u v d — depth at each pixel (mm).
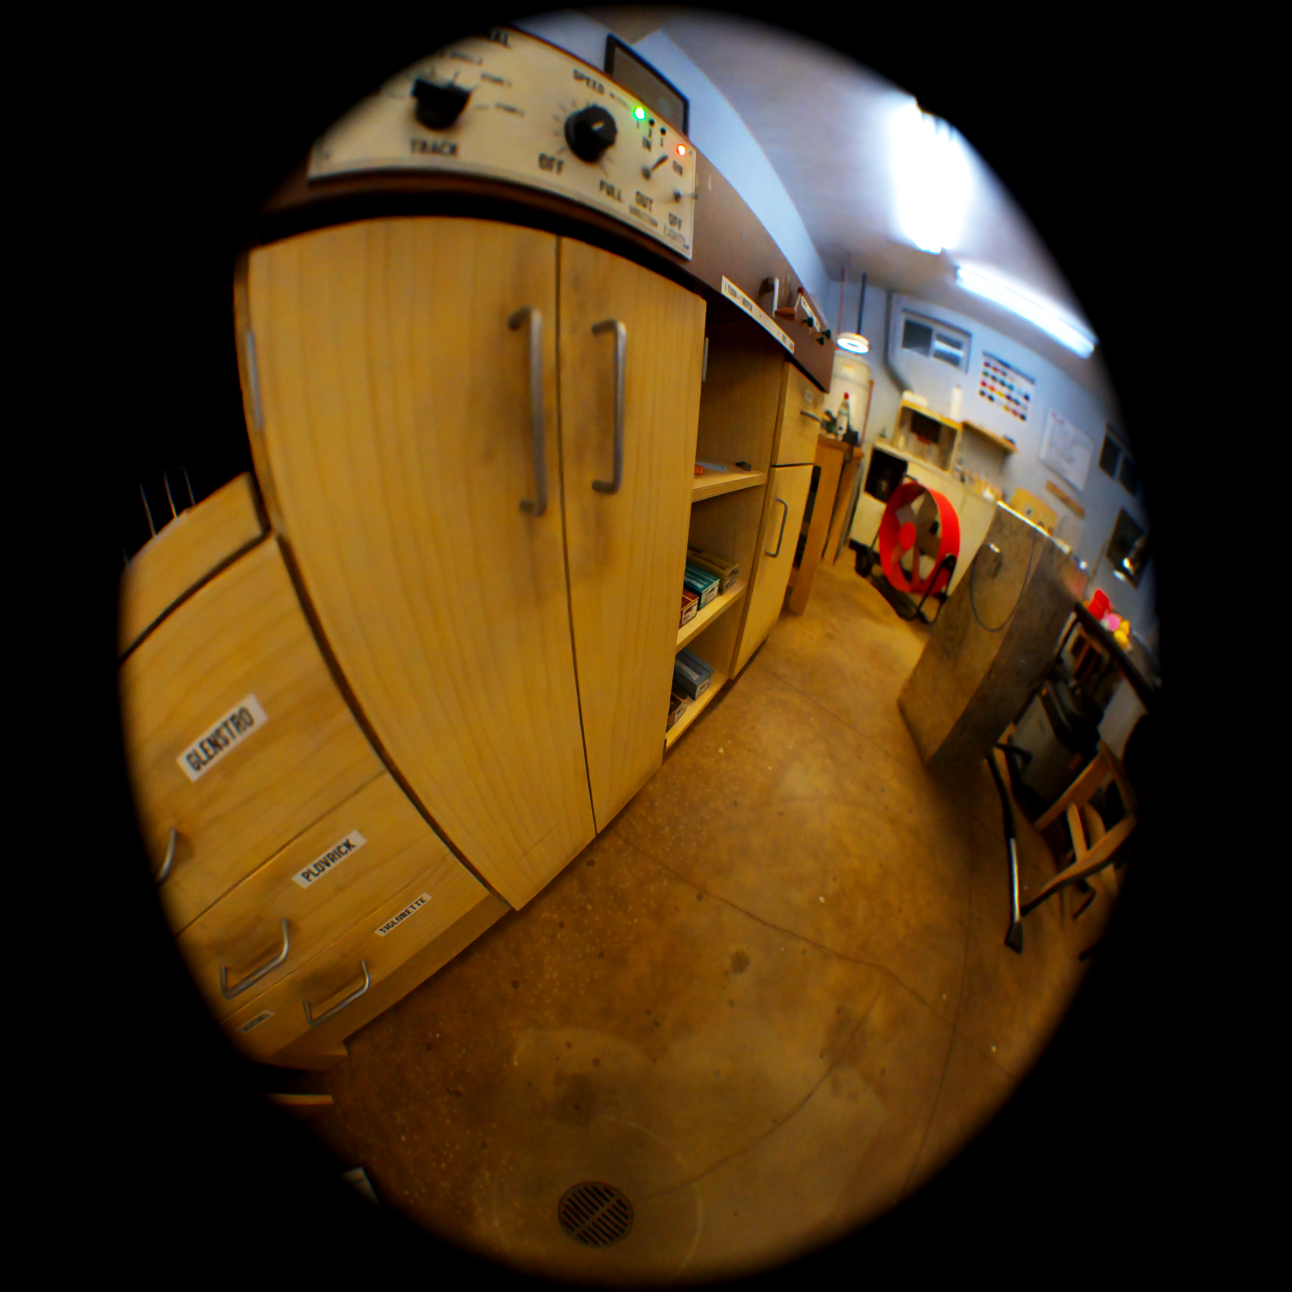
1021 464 1128
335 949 181
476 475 199
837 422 1289
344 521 134
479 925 437
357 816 194
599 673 417
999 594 528
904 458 1737
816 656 1269
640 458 322
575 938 541
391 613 183
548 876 530
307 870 151
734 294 288
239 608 84
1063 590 350
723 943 539
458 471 186
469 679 261
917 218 540
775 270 323
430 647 219
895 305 1412
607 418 267
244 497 72
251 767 102
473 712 277
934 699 827
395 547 170
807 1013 400
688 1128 263
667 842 717
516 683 309
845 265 1430
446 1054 307
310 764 149
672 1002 453
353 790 187
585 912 585
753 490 700
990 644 566
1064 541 928
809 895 594
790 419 615
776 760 891
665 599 477
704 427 722
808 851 678
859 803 760
